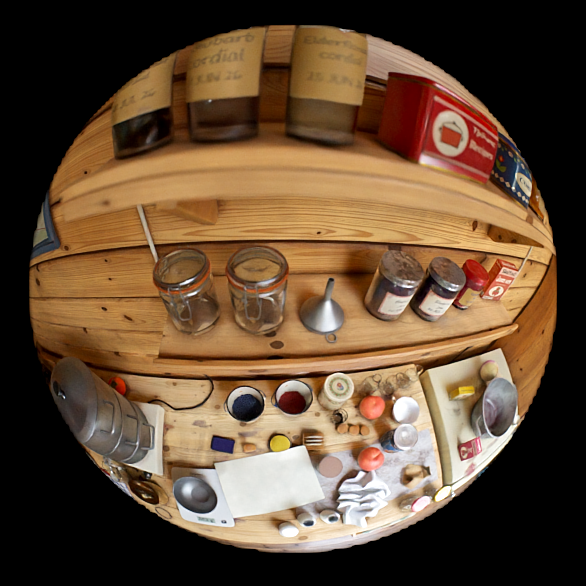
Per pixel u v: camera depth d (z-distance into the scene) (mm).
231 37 89
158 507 393
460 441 591
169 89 136
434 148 166
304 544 751
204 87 128
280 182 136
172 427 645
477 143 157
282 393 743
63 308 462
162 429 614
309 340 363
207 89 129
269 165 127
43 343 621
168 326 356
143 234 354
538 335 605
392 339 372
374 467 555
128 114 123
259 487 547
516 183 191
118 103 108
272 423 704
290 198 345
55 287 399
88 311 483
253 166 126
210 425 674
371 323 392
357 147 188
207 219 274
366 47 109
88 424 283
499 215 158
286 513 488
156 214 332
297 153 123
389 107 186
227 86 131
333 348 356
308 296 423
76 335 565
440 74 171
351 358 333
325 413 738
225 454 614
